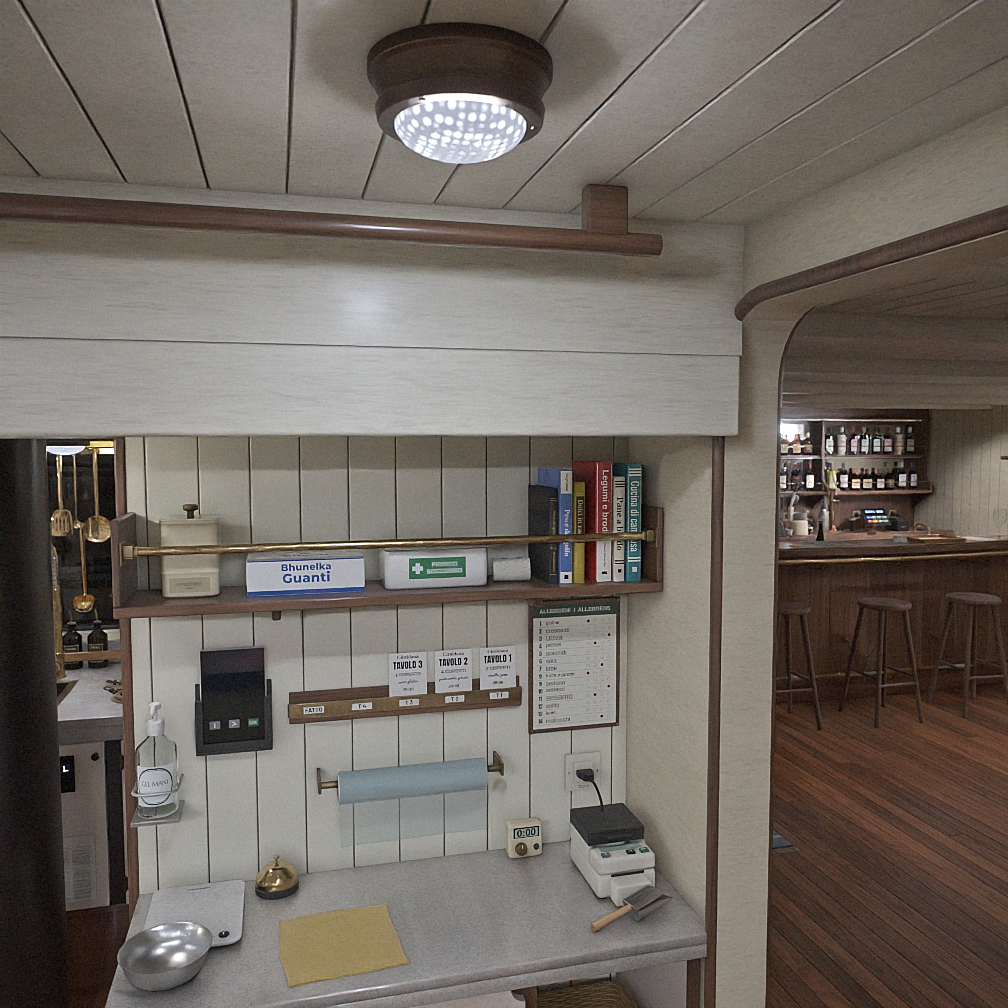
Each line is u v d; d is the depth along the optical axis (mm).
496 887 1709
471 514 1804
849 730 5366
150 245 1181
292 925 1570
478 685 1827
